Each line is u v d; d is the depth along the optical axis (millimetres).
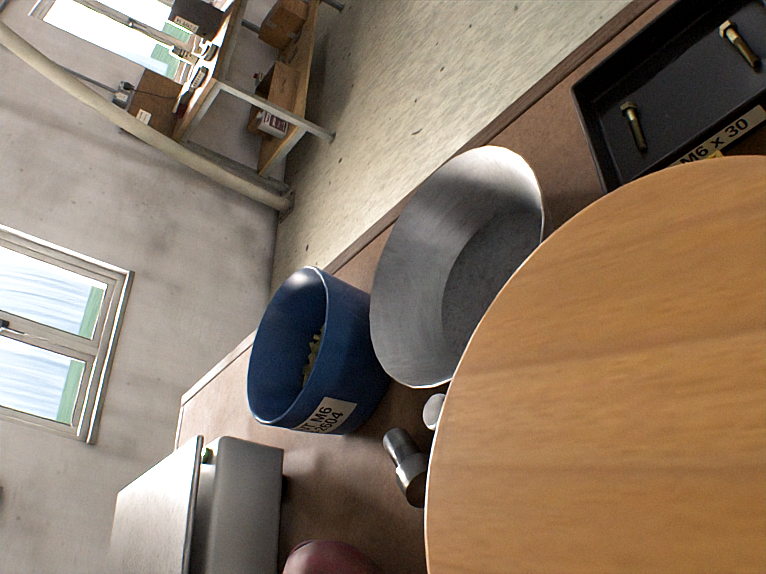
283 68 3697
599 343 98
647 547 78
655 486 81
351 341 452
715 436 76
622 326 96
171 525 497
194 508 477
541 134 425
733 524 69
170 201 3329
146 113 3450
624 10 391
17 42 2609
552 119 420
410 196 548
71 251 2815
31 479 2221
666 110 330
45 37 3283
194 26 3536
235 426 705
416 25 3095
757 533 66
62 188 2931
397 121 2869
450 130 2436
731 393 76
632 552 80
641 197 101
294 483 544
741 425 73
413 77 2897
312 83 4234
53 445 2344
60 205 2881
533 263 118
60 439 2375
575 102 369
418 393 441
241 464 518
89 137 3176
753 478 69
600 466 90
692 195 92
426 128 2608
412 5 3242
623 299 97
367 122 3162
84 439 2482
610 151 357
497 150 381
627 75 365
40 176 2878
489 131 480
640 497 82
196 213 3405
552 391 103
